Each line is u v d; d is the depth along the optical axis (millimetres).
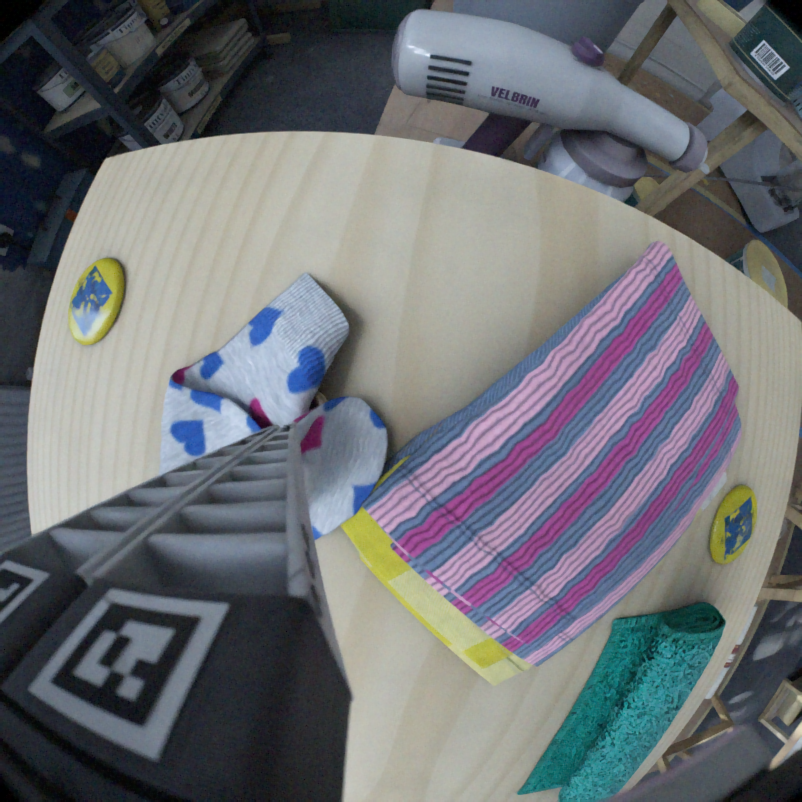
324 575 159
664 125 169
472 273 158
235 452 91
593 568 140
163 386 157
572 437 136
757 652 953
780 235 934
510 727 161
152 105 575
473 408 150
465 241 158
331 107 902
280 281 157
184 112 752
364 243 158
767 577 944
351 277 158
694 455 141
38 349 154
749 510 156
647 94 917
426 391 158
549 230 159
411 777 161
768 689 967
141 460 157
